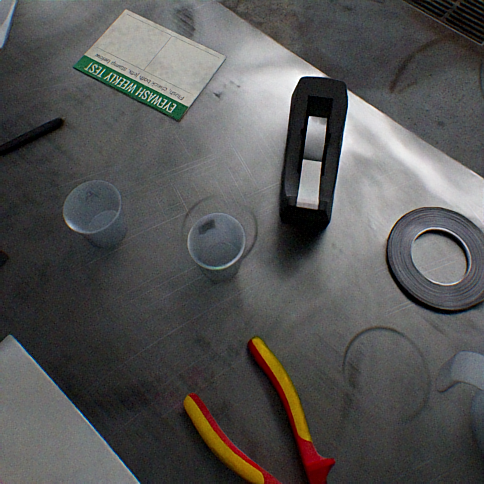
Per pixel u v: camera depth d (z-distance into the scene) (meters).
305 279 0.552
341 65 1.797
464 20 1.886
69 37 0.703
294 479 0.473
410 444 0.485
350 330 0.529
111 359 0.518
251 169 0.611
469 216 0.584
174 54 0.687
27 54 0.690
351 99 0.657
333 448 0.483
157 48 0.692
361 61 1.805
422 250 0.566
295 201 0.521
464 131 1.674
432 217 0.577
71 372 0.513
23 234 0.577
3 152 0.619
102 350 0.521
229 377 0.509
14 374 0.508
